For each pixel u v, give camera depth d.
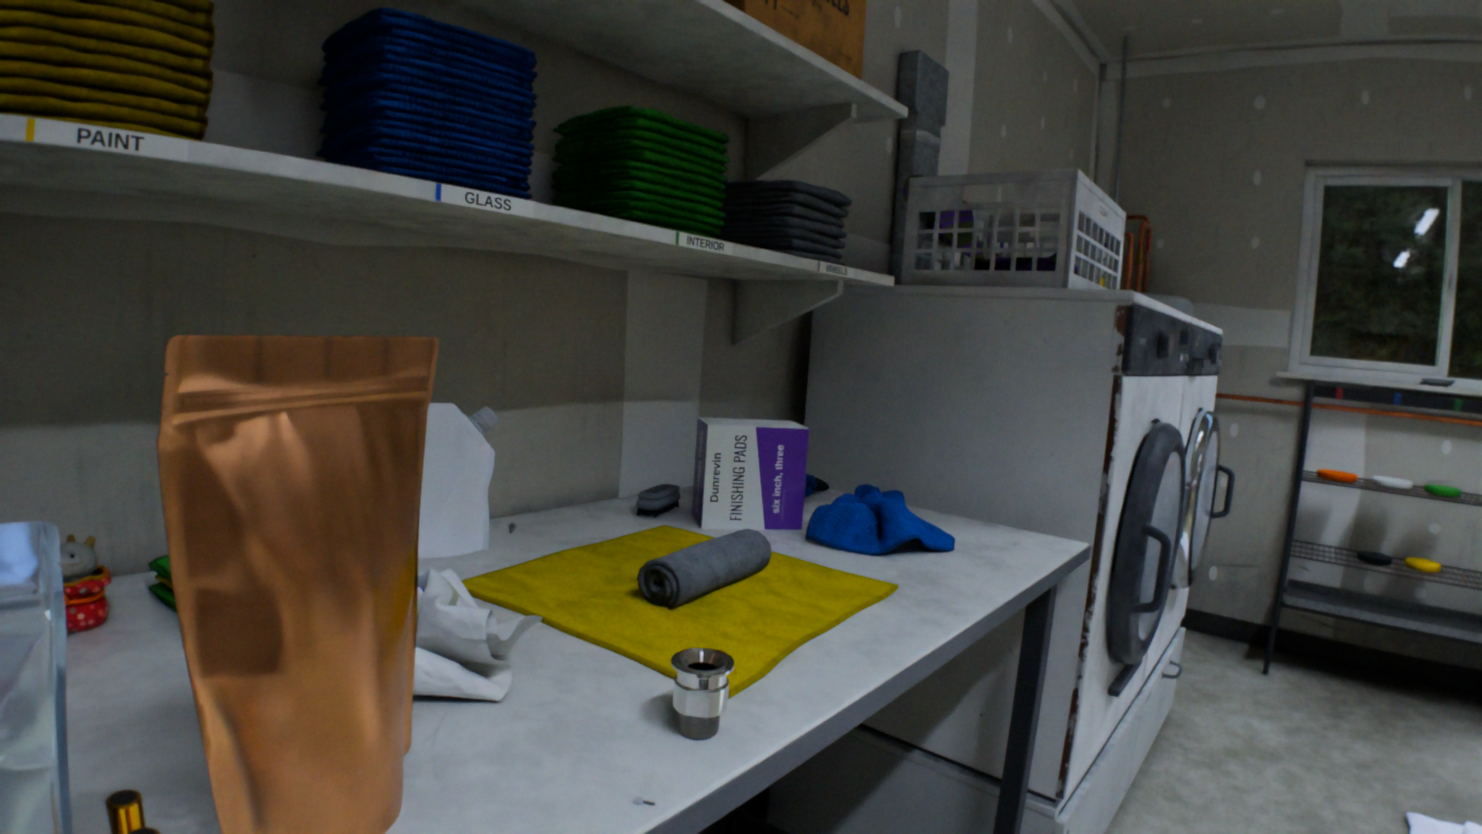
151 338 0.815
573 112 1.235
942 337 1.527
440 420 1.002
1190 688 2.716
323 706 0.403
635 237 0.972
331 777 0.410
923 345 1.554
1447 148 2.624
